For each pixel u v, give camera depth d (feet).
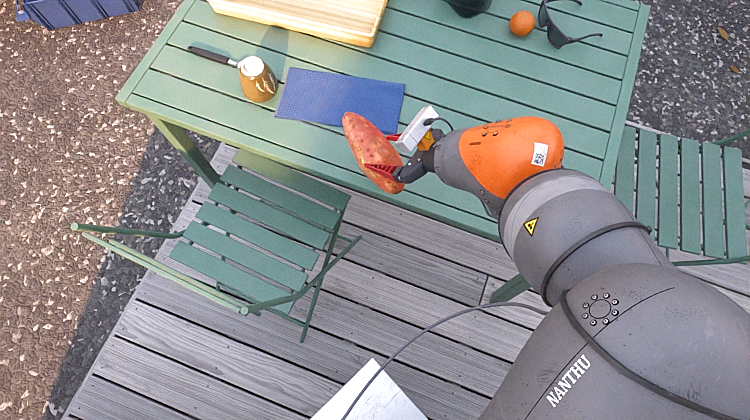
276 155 3.530
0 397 5.089
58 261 5.645
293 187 4.445
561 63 3.903
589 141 3.638
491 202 2.265
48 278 5.568
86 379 5.166
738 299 5.648
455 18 4.051
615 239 1.464
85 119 6.361
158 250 5.722
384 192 3.439
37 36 6.843
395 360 5.622
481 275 5.684
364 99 3.721
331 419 2.809
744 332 0.966
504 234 1.785
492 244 5.830
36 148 6.186
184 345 5.312
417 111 3.702
